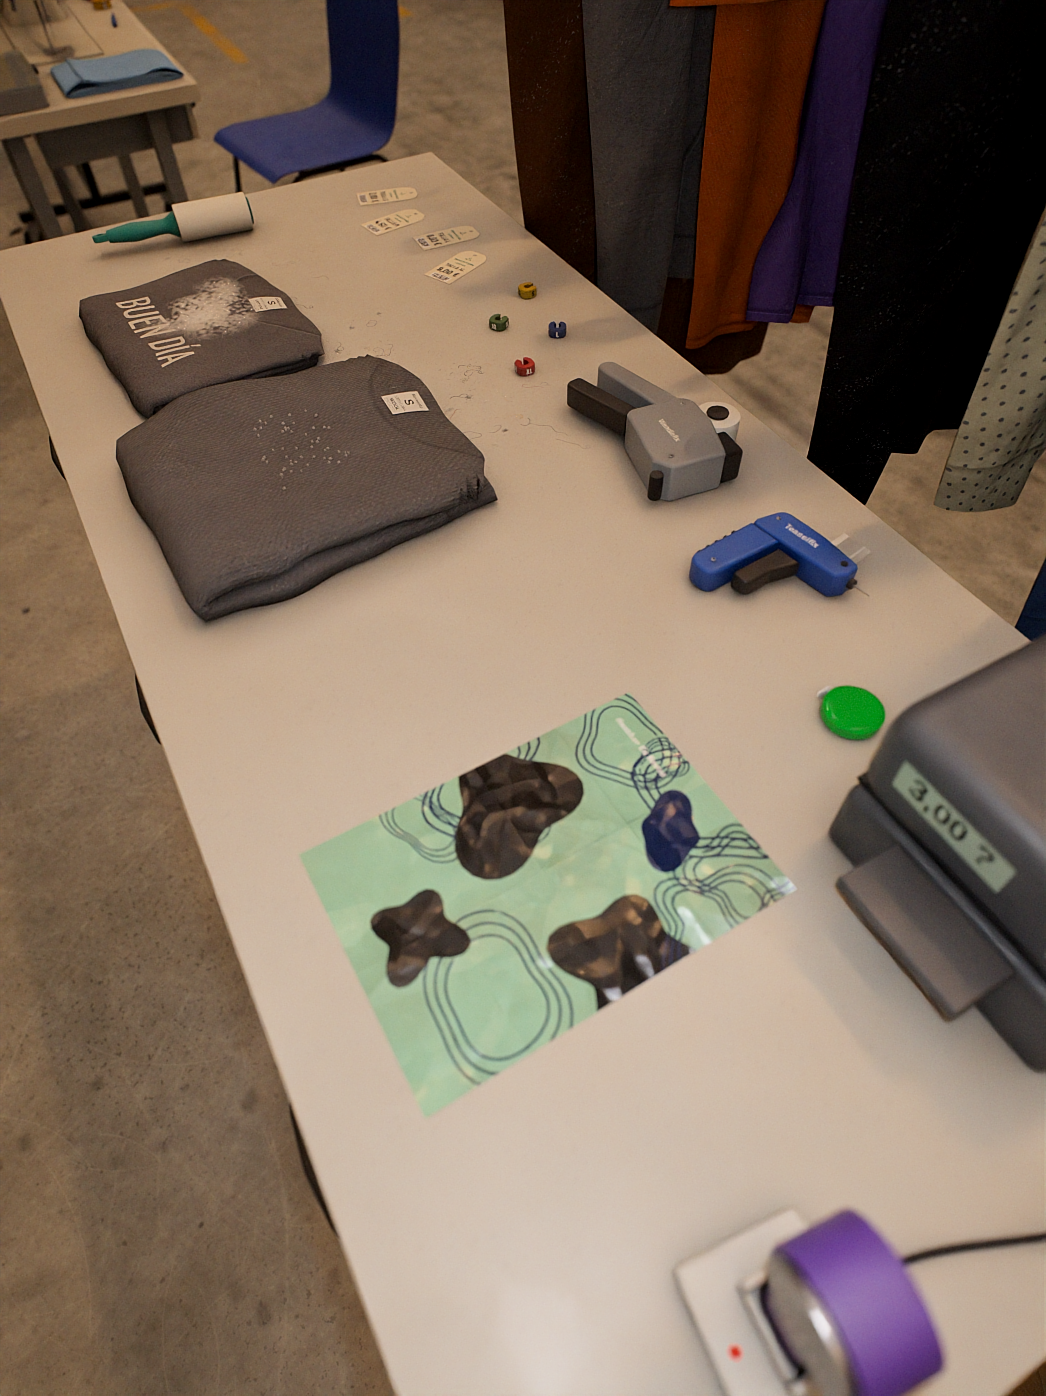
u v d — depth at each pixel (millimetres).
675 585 815
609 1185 512
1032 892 480
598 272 1218
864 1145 523
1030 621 833
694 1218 501
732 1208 504
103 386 1029
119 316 1063
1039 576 791
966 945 526
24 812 1716
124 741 1819
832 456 980
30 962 1529
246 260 1216
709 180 1024
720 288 1142
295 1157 1334
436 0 4995
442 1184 513
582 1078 548
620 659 760
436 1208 506
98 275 1195
